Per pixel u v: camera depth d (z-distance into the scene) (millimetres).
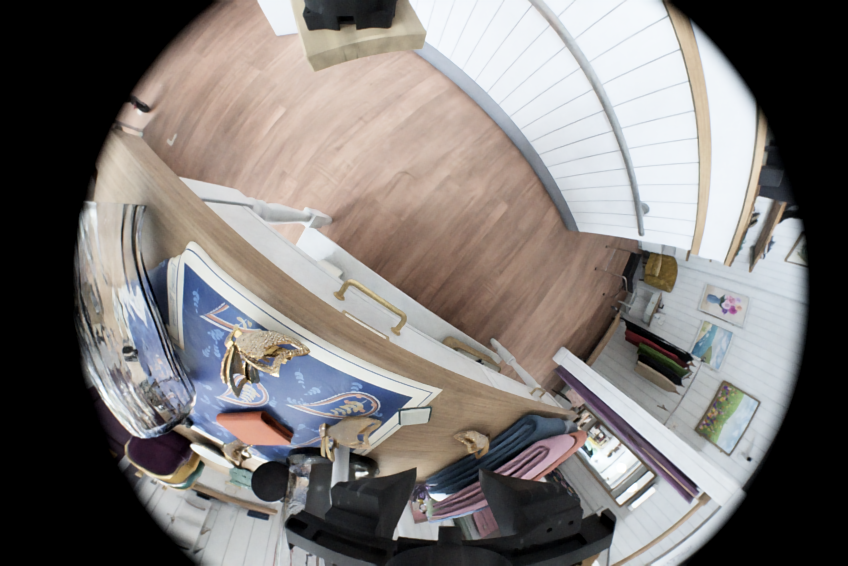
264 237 162
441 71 523
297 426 130
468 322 1115
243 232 128
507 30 207
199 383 74
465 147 745
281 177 538
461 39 307
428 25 272
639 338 1363
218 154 332
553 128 526
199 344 69
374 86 492
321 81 394
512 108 564
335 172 626
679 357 870
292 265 178
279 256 166
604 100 229
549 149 657
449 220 868
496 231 960
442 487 241
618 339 1873
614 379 1627
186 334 61
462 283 1009
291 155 515
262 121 376
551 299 1301
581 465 1231
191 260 53
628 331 1518
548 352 1579
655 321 1456
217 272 66
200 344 70
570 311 1467
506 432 252
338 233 734
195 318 64
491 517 1196
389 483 64
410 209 797
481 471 94
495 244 986
